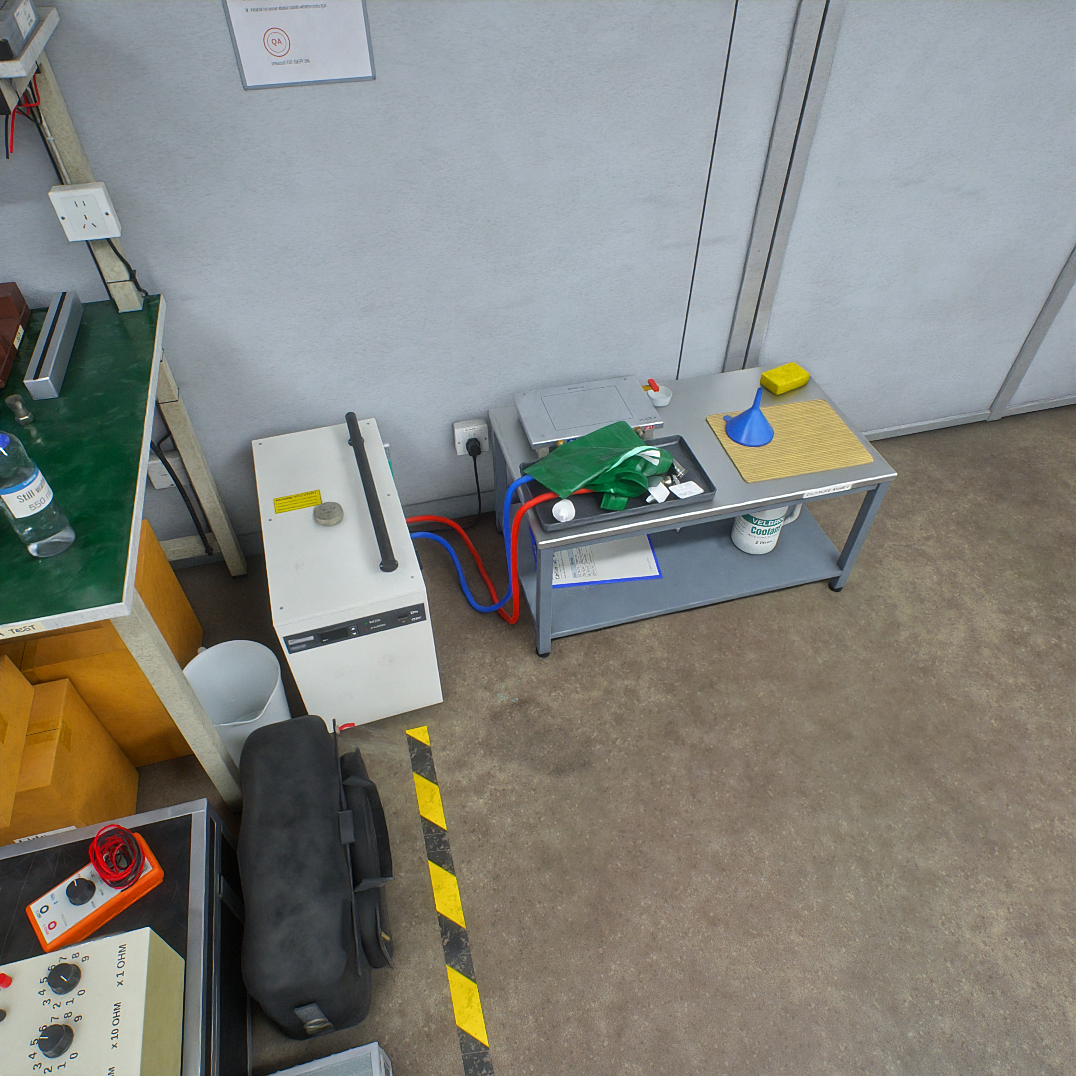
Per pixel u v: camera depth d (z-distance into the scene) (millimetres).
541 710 1826
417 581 1527
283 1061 1340
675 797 1680
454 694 1853
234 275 1613
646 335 2002
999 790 1699
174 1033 1081
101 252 1434
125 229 1496
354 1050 1207
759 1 1516
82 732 1457
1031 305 2302
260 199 1524
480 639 1967
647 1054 1352
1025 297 2272
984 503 2336
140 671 1505
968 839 1623
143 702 1569
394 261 1684
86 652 1444
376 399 1918
